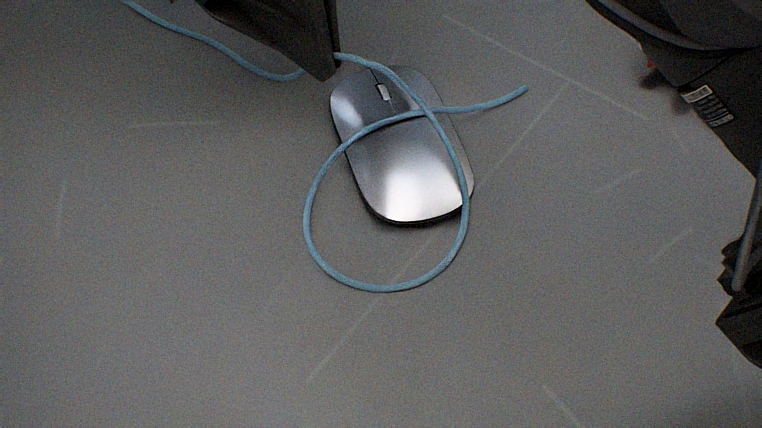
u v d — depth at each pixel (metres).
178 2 0.720
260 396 0.557
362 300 0.588
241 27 0.606
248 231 0.615
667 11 0.340
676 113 0.656
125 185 0.636
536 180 0.630
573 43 0.690
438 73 0.679
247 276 0.598
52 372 0.568
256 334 0.578
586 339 0.571
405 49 0.691
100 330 0.581
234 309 0.587
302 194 0.629
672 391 0.553
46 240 0.615
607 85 0.670
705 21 0.323
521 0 0.713
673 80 0.387
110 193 0.633
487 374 0.561
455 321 0.579
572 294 0.587
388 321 0.580
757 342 0.415
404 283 0.589
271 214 0.621
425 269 0.598
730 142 0.388
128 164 0.644
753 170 0.390
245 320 0.583
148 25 0.709
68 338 0.579
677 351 0.566
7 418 0.554
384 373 0.563
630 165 0.635
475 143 0.647
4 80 0.685
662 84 0.669
